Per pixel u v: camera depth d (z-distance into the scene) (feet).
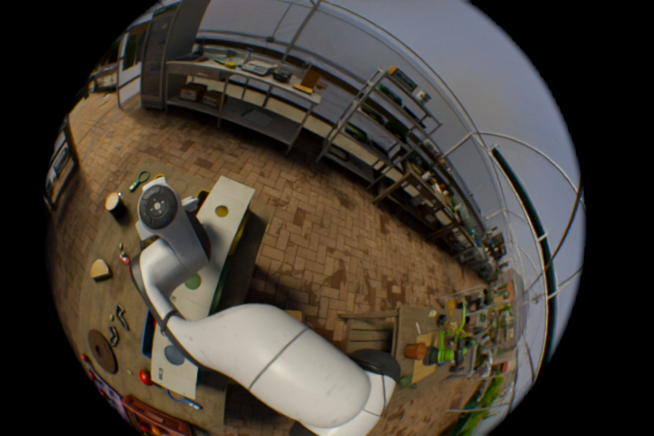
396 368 0.565
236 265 2.020
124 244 1.260
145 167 1.755
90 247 1.782
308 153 8.027
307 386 0.331
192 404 0.799
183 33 2.034
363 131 7.112
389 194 8.367
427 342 2.992
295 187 6.672
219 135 5.993
